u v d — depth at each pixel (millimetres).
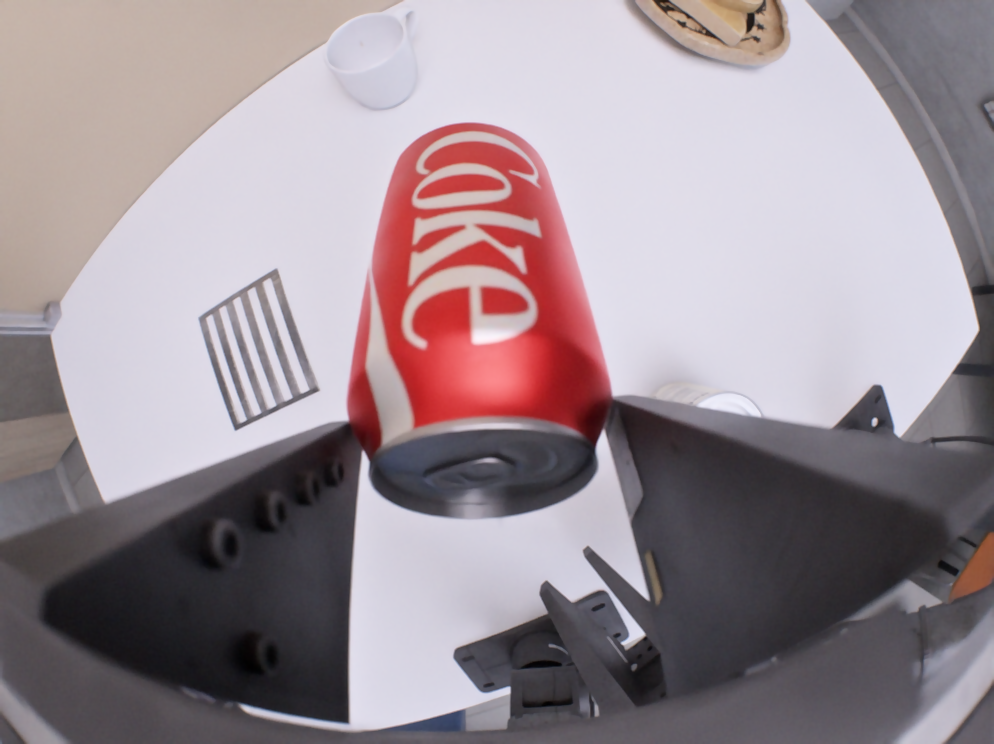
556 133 416
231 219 437
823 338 409
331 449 91
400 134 424
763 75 397
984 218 924
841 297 406
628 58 407
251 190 434
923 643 119
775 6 353
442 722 1028
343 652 74
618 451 103
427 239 100
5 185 205
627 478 97
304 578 66
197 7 247
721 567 53
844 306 406
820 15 966
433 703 451
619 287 420
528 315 86
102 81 235
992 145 637
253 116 431
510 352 82
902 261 396
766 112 400
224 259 439
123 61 236
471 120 420
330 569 78
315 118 427
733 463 51
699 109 406
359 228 430
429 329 83
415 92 421
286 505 59
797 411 415
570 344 87
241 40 336
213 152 435
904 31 760
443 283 90
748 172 406
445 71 418
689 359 419
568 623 214
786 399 415
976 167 828
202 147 436
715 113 405
